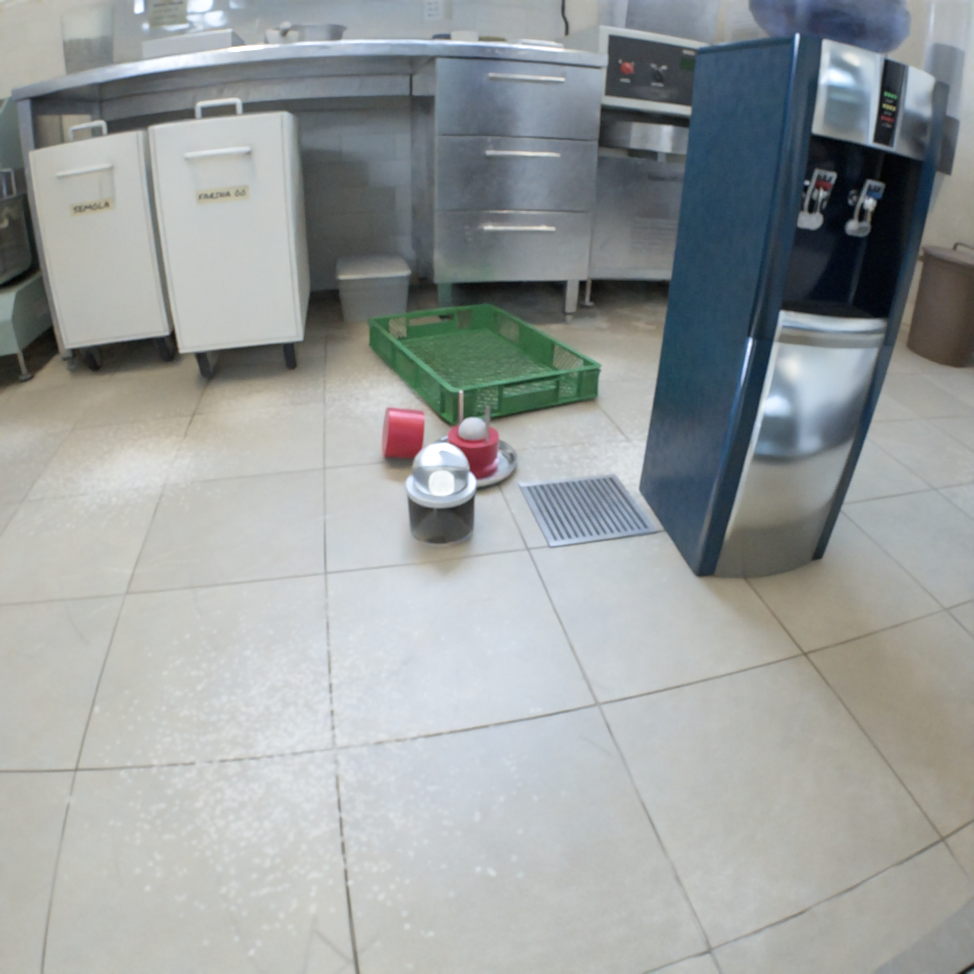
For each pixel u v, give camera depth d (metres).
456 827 0.610
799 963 0.471
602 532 1.067
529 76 1.535
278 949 0.480
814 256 0.785
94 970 0.421
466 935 0.510
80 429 1.343
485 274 1.871
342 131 2.090
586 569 0.988
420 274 2.381
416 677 0.788
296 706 0.734
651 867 0.573
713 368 0.870
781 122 0.627
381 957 0.485
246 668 0.779
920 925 0.483
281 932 0.495
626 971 0.480
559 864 0.577
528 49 1.508
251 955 0.470
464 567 0.982
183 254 1.344
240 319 1.470
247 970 0.457
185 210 1.291
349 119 2.072
